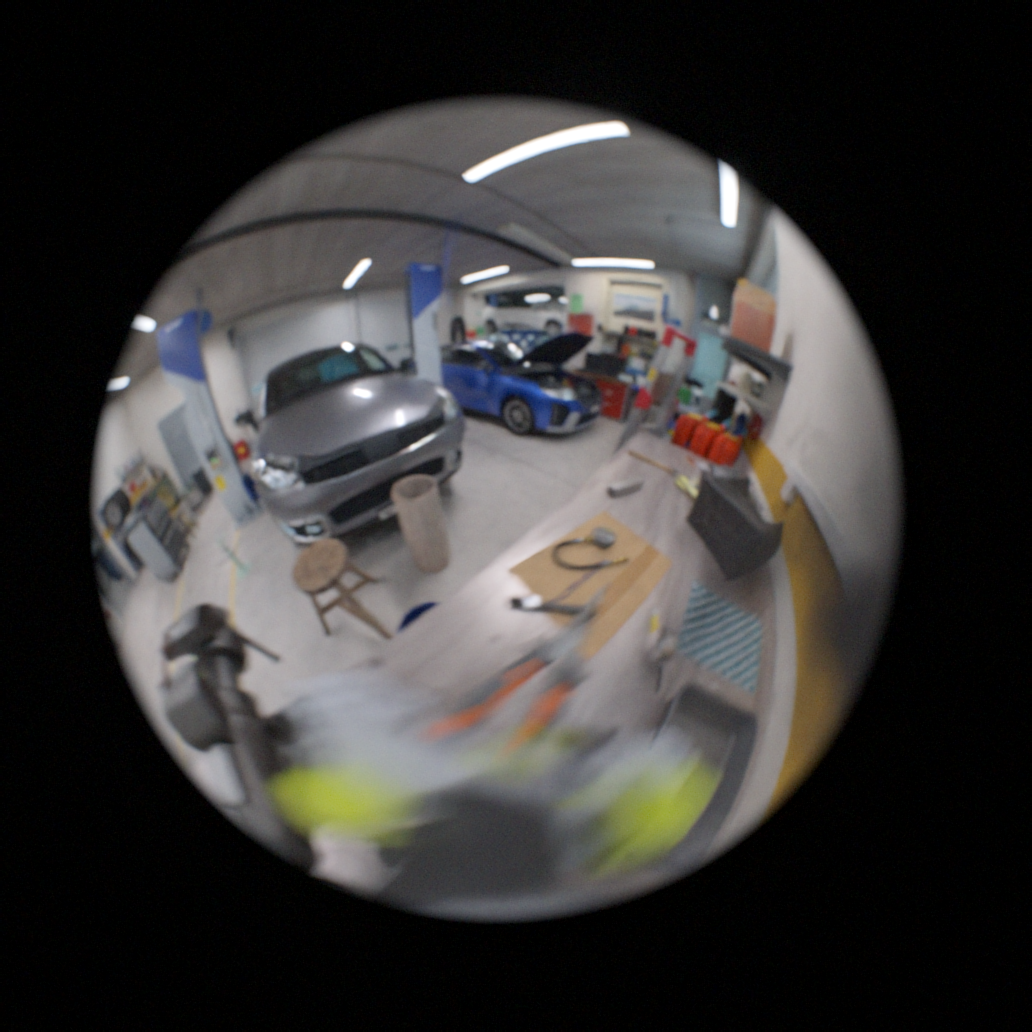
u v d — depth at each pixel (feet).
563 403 9.317
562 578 1.866
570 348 10.745
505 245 8.117
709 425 4.099
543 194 3.549
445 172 2.253
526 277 13.652
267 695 2.341
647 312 10.333
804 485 1.243
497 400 11.072
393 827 0.423
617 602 1.657
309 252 4.546
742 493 1.970
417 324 8.790
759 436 3.191
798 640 0.719
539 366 11.888
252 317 7.283
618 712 1.023
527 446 10.519
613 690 1.146
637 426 4.563
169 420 5.133
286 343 11.059
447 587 4.974
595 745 0.252
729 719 0.684
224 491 5.363
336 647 3.611
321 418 3.762
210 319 2.849
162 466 5.528
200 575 3.939
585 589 1.773
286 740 0.543
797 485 1.403
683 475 3.298
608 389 13.524
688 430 4.566
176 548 3.609
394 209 3.811
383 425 4.115
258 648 1.073
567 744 0.335
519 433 11.298
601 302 11.556
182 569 3.692
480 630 1.540
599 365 14.163
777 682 0.704
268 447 3.230
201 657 0.454
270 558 5.140
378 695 0.257
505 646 1.448
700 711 0.849
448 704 1.126
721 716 0.734
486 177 2.690
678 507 2.614
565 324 14.376
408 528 4.347
